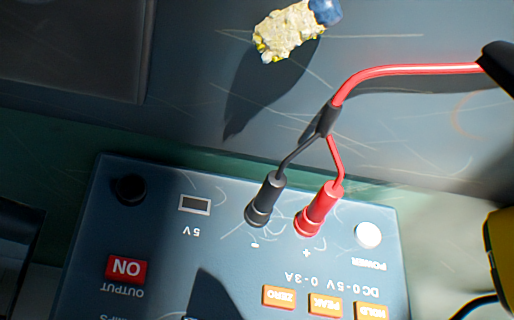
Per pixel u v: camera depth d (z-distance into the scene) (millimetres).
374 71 190
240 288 225
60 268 430
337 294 229
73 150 277
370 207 261
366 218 256
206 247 235
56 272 427
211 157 263
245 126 234
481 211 267
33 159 291
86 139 266
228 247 236
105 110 240
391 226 255
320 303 221
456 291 355
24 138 274
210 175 260
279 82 208
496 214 251
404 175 247
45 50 189
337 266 237
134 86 198
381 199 272
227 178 260
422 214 278
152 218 240
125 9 167
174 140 252
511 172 233
